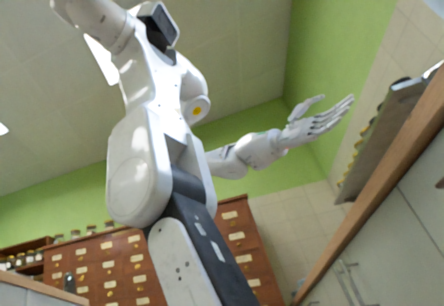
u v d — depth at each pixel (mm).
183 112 937
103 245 2832
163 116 672
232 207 2448
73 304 1479
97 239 2894
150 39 796
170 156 699
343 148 2195
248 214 2370
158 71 726
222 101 3173
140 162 582
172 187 560
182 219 521
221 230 2409
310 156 2785
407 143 531
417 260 632
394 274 737
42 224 3905
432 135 499
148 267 2550
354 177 1749
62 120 3247
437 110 449
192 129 3487
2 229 4196
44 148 3626
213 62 2753
